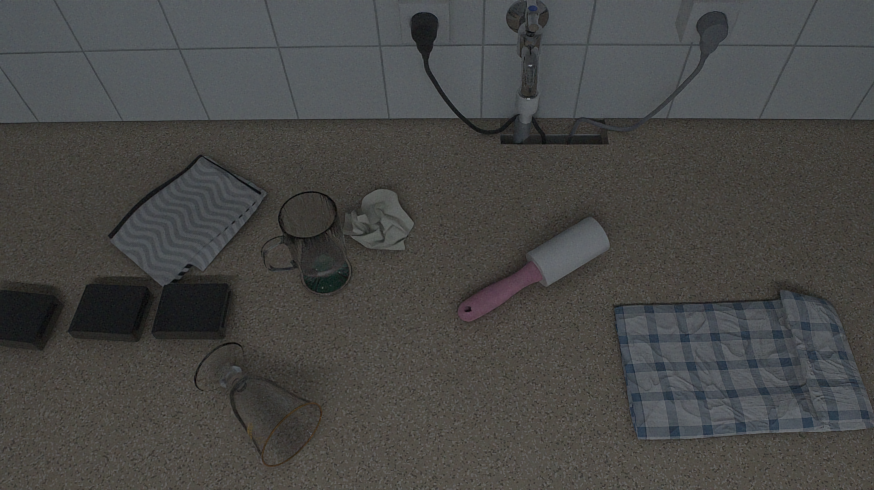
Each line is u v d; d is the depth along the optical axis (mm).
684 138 1064
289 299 921
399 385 847
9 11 940
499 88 1045
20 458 806
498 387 841
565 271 890
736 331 862
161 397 846
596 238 888
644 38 957
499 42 971
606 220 979
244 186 1001
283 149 1076
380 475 785
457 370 856
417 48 908
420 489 774
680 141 1060
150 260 950
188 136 1099
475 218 988
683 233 962
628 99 1056
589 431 806
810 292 902
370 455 798
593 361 857
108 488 784
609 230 969
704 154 1044
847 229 957
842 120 1077
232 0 921
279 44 983
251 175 1048
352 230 942
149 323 907
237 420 827
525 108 923
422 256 954
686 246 950
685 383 828
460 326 890
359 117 1104
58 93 1072
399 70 1020
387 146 1073
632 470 779
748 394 812
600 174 1028
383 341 882
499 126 1090
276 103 1082
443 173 1038
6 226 1007
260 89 1058
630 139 1066
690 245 950
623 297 907
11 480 791
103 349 887
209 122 1116
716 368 837
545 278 883
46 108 1101
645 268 931
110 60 1014
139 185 1044
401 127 1095
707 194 1000
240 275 945
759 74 1005
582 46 973
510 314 898
